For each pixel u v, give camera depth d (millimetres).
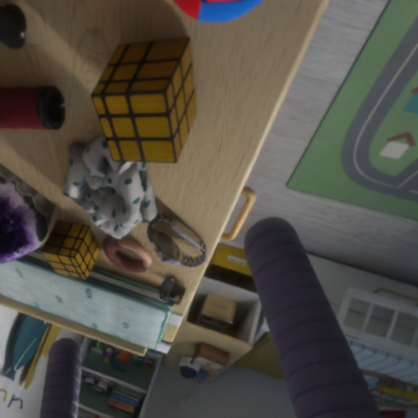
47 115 313
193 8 179
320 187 1320
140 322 652
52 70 307
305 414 82
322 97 1053
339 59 955
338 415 76
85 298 644
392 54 901
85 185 410
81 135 361
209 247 450
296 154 1244
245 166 323
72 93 321
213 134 306
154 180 380
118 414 2122
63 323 829
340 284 1567
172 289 529
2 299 851
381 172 1185
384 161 1149
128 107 247
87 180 365
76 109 335
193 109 282
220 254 1677
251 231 118
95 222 442
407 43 872
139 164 358
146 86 234
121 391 1977
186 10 185
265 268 107
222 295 1670
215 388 2189
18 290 745
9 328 1059
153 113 244
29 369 1285
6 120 331
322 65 981
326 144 1168
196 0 174
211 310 1664
